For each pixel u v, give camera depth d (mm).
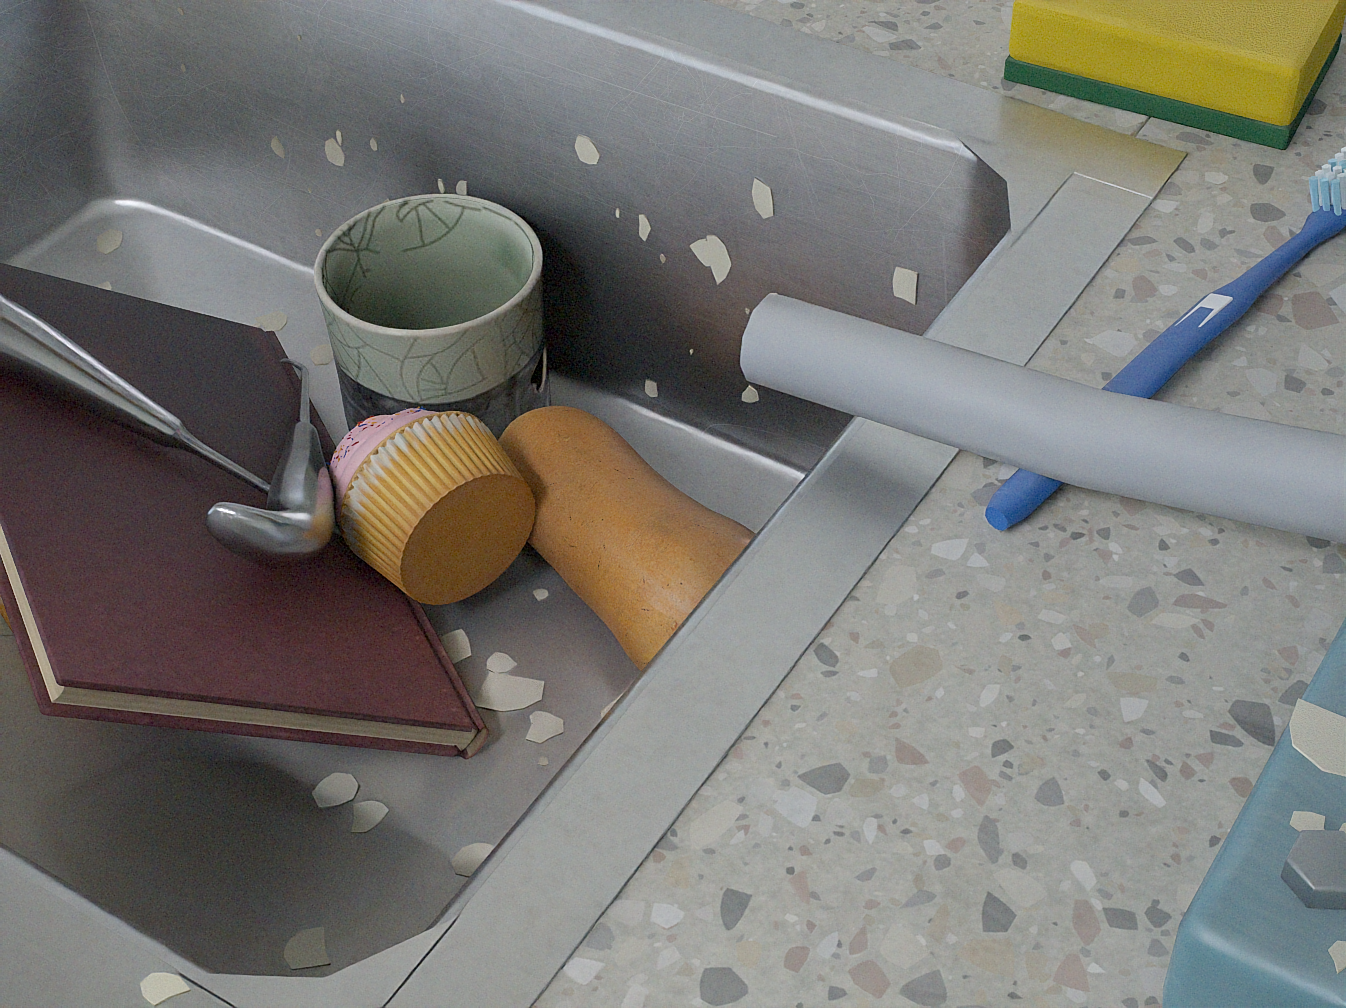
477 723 663
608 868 440
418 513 662
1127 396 481
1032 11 626
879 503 515
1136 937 426
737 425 760
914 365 498
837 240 674
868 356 504
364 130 773
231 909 630
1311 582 494
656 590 650
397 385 715
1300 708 422
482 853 642
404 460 670
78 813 658
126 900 634
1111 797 451
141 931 435
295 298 838
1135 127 627
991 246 634
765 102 653
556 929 429
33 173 849
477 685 691
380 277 756
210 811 657
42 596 592
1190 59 611
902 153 635
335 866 641
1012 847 442
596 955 426
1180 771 455
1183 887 434
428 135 755
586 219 735
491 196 756
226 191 848
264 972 614
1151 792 452
